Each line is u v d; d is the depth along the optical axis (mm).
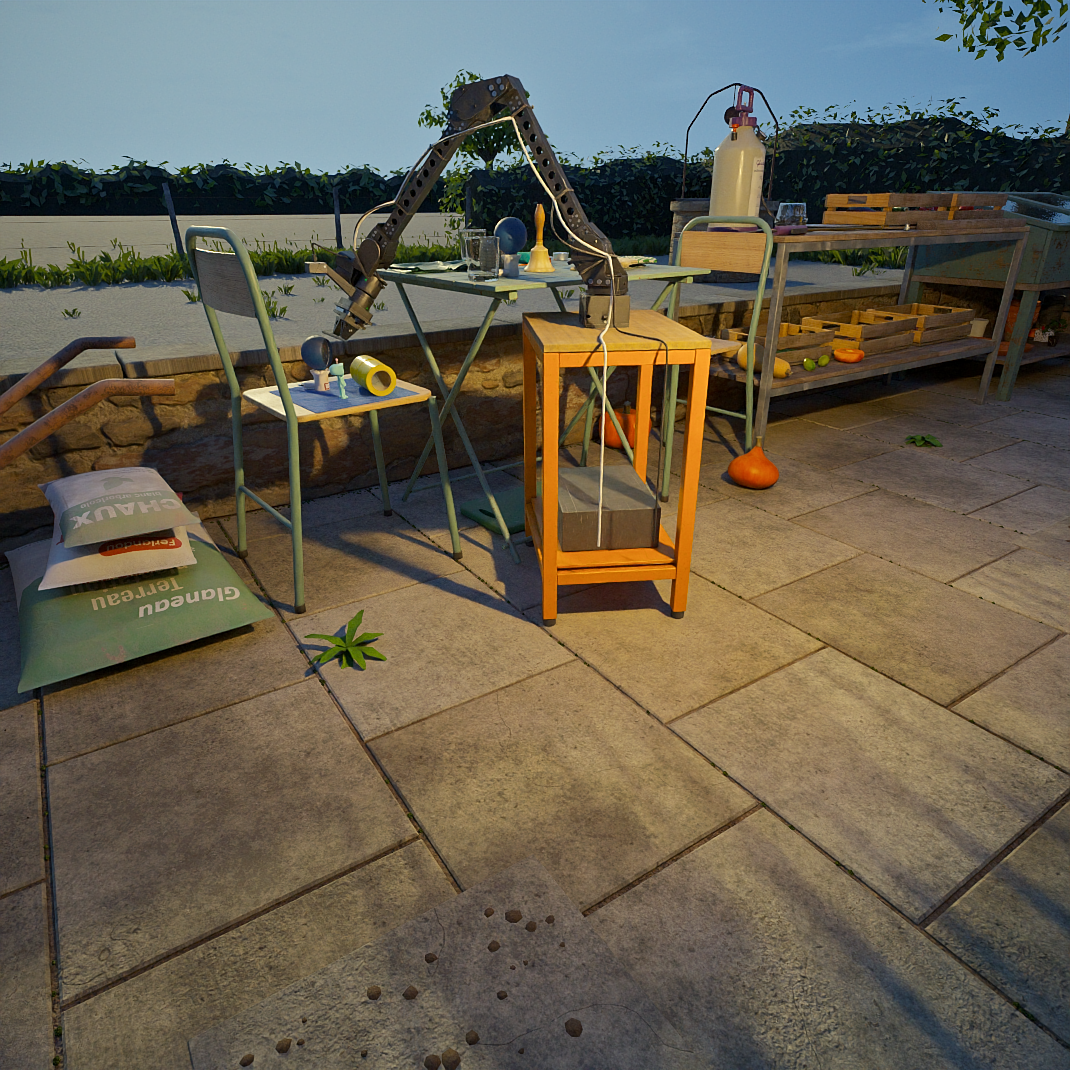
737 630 1637
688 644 1586
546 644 1589
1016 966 915
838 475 2565
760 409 2576
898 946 940
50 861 1076
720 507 2299
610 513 1636
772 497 2376
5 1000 882
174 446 2111
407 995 879
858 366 2806
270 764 1251
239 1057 819
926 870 1046
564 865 1057
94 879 1039
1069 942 944
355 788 1199
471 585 1837
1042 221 3183
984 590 1801
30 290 8441
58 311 6737
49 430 1341
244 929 967
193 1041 835
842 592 1794
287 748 1288
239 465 1889
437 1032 843
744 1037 839
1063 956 927
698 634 1623
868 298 3665
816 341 2823
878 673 1486
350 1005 871
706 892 1015
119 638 1470
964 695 1426
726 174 2527
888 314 3194
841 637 1608
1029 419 3212
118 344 1837
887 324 2978
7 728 1342
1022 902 998
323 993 885
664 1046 827
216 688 1449
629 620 1678
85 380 1909
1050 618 1678
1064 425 3123
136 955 934
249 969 916
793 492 2416
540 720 1355
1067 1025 849
